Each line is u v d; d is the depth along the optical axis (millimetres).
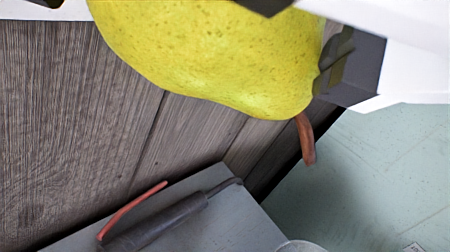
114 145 285
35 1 74
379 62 70
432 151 679
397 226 770
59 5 78
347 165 817
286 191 977
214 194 428
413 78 63
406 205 743
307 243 971
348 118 785
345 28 75
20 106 195
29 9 138
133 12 64
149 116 298
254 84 79
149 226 348
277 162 951
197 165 490
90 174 305
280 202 1005
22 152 224
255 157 712
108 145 289
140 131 307
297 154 1104
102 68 215
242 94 83
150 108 289
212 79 75
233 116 439
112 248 317
